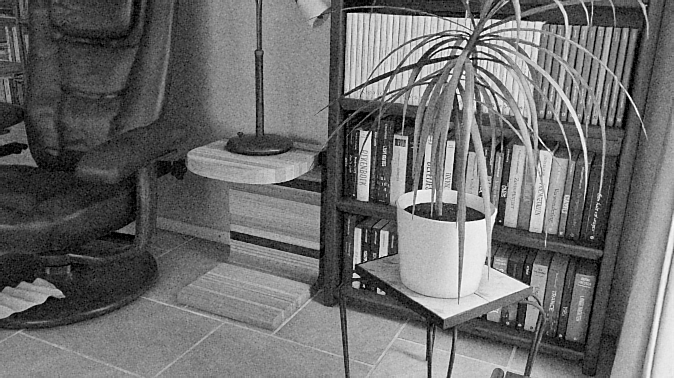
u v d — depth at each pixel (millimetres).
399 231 1285
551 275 1663
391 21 1641
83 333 1773
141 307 1925
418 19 1608
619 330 1703
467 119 1022
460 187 1012
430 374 1186
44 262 1961
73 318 1802
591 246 1564
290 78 2104
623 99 1450
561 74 1492
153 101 1999
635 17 1607
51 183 1920
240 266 2133
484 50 1554
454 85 1091
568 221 1599
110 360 1650
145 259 2165
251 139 1900
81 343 1724
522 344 1707
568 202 1586
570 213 1591
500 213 1677
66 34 2071
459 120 1184
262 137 1912
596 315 1592
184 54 2271
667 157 1323
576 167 1554
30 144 2147
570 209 1588
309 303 1982
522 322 1742
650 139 1670
